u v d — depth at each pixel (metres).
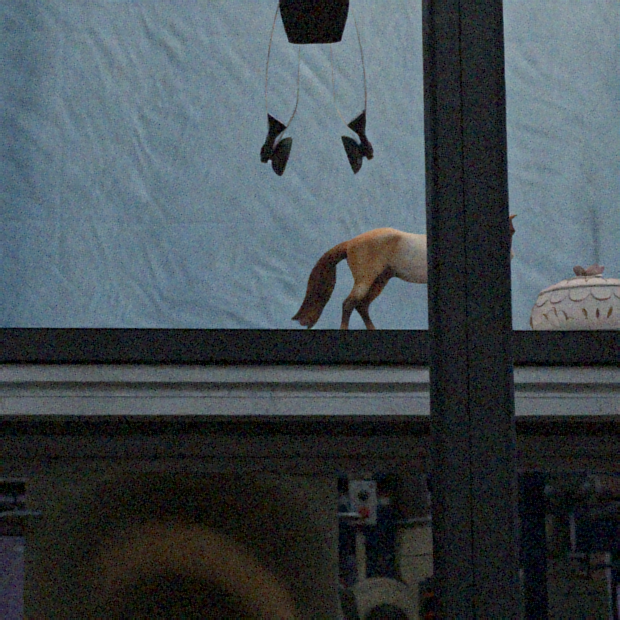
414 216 2.266
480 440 0.786
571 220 2.272
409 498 5.686
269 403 1.429
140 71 2.275
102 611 2.228
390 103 2.294
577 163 2.290
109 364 1.424
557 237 2.264
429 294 0.820
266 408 1.428
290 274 2.230
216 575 2.226
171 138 2.261
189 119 2.264
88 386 1.430
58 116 2.243
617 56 2.330
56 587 2.280
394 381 1.441
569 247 2.264
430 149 0.815
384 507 7.698
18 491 7.436
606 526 7.810
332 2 1.487
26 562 2.373
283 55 2.283
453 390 0.789
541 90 2.305
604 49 2.331
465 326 0.794
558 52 2.313
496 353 0.793
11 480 7.136
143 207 2.246
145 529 2.230
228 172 2.252
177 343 1.421
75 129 2.244
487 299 0.797
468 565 0.776
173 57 2.280
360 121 1.570
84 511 2.265
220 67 2.277
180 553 2.222
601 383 1.456
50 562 2.297
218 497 2.244
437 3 0.821
